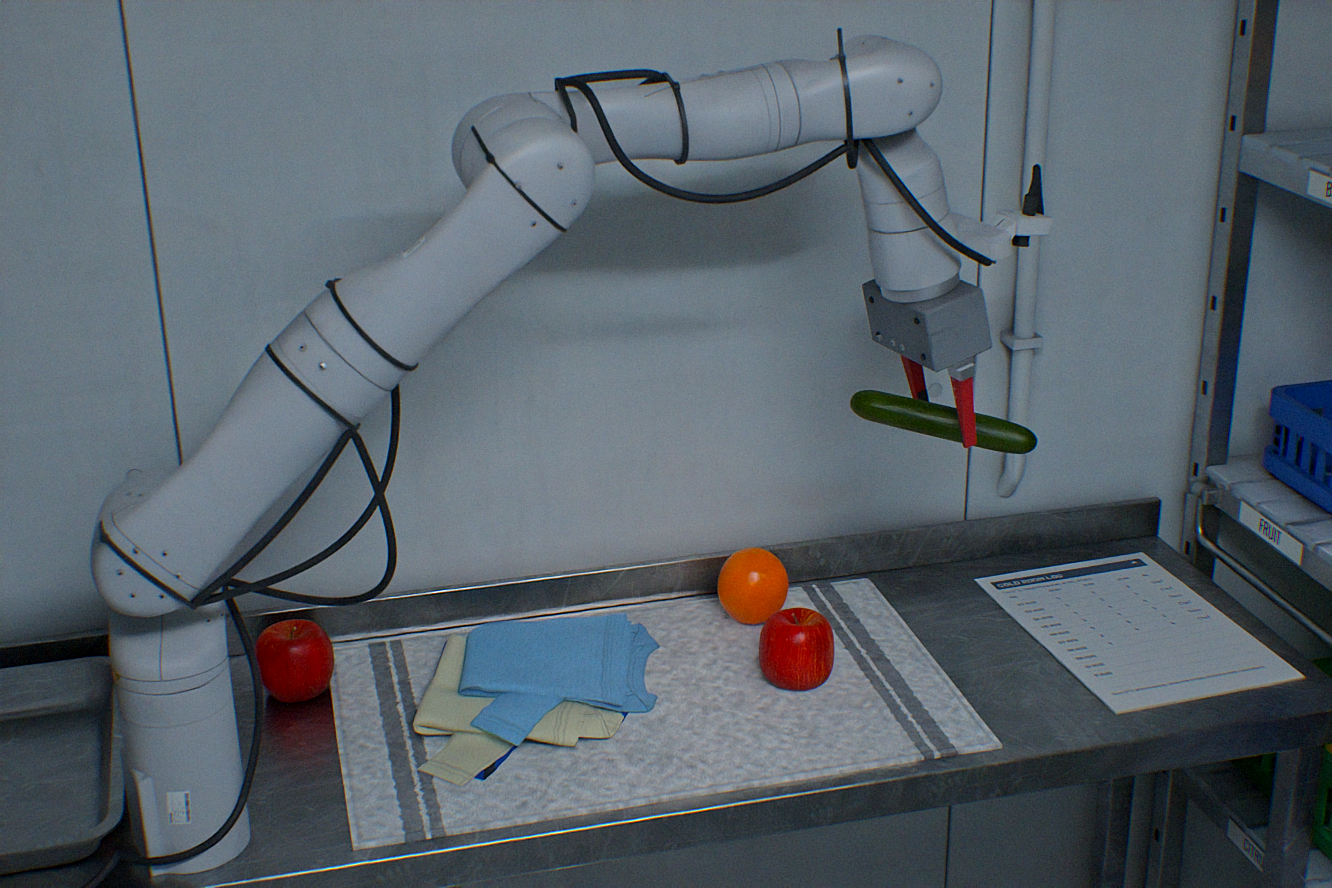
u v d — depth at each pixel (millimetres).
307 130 1651
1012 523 1972
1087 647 1778
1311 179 1730
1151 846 2213
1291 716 1656
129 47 1586
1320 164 1717
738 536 1923
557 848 1509
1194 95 1862
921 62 1384
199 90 1614
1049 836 2187
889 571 1953
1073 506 2015
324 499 1790
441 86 1666
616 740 1629
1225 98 1872
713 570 1901
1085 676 1724
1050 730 1639
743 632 1819
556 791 1553
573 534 1874
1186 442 2021
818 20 1732
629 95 1366
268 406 1318
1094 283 1915
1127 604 1863
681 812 1528
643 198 1755
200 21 1593
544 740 1612
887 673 1735
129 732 1418
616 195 1748
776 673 1694
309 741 1646
